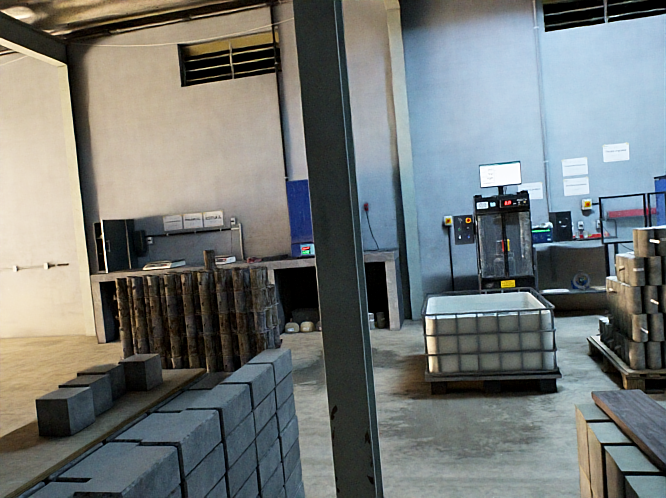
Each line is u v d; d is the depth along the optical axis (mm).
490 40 6957
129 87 8033
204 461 1215
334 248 2171
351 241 2155
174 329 5312
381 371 4941
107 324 7631
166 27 7855
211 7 7696
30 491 1136
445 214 7210
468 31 7005
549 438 3193
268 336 5313
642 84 6627
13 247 8619
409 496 2669
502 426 3430
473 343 4107
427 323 4195
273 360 1761
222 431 1326
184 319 5497
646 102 6631
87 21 7981
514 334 4041
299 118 7535
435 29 7088
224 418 1334
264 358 1800
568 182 6870
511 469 2853
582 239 6387
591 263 6875
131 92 8032
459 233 6224
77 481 1176
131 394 1738
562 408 3647
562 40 6782
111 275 7447
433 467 2956
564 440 3147
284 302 7347
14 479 1160
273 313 5488
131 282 5584
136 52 7975
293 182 6852
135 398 1690
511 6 6880
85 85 8180
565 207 6898
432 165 7205
